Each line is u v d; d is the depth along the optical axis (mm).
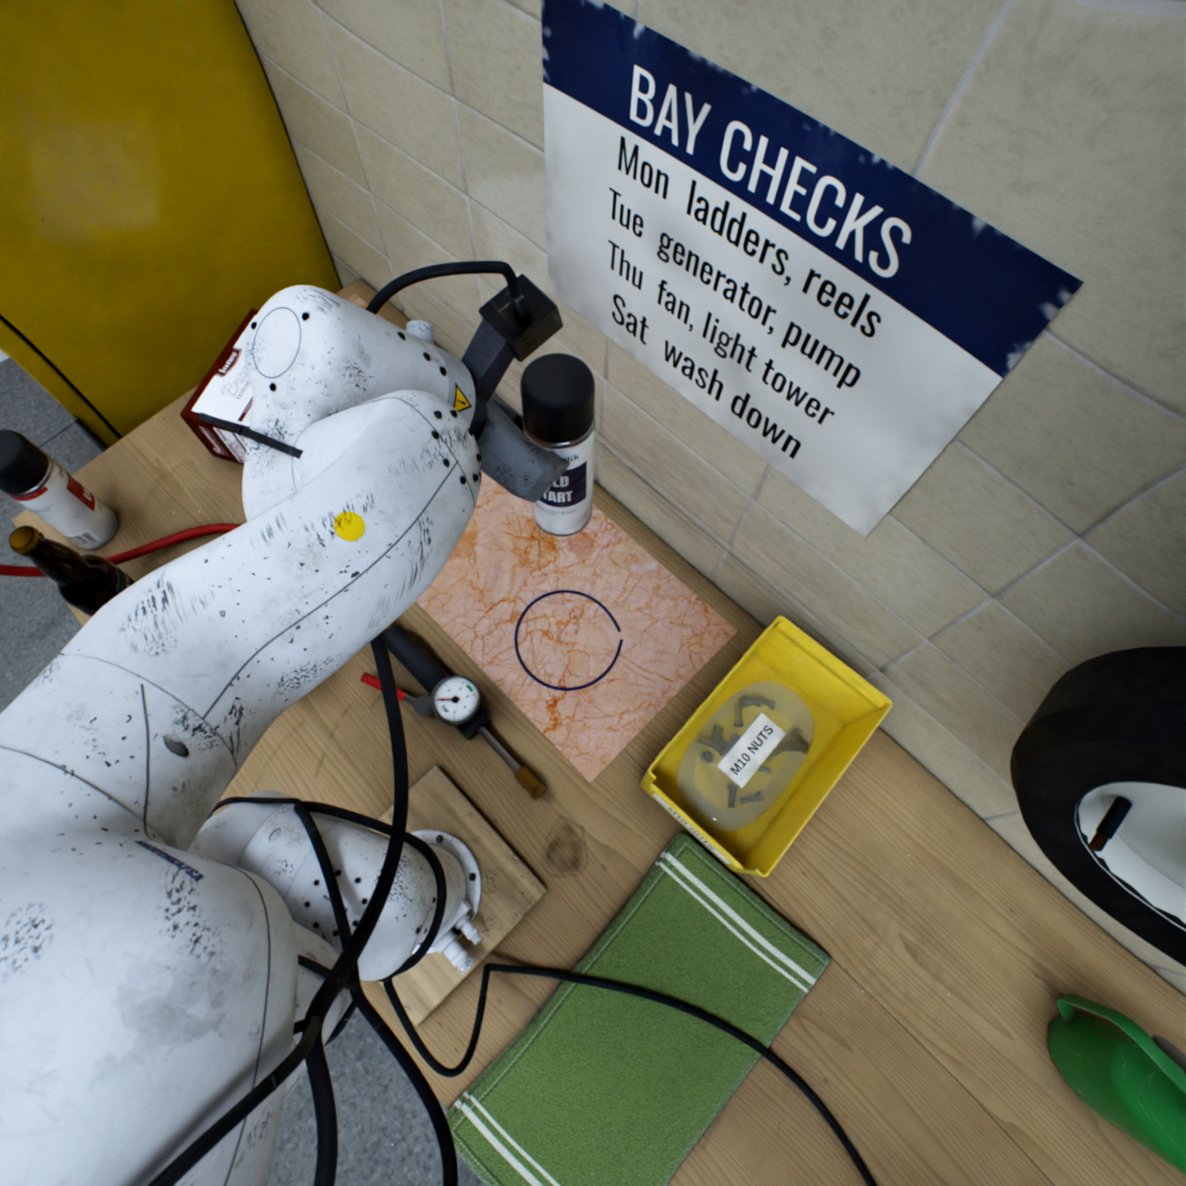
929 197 365
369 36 639
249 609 267
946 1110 673
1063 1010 689
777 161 422
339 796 788
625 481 894
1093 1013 709
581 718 825
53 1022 156
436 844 750
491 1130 653
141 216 861
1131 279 323
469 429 362
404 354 402
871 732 700
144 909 174
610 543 919
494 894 740
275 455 362
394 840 328
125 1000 160
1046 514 453
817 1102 667
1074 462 409
